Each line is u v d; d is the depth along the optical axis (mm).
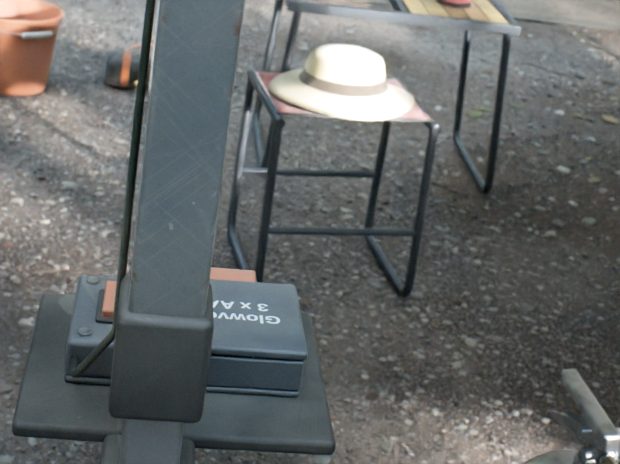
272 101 2440
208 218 466
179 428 493
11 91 3421
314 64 2485
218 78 452
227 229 2734
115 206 2820
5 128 3189
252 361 561
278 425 546
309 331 635
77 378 552
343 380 2222
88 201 2824
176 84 450
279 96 2461
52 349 579
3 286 2374
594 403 1352
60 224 2686
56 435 519
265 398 566
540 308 2624
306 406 564
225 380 562
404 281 2656
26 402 532
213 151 459
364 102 2459
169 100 451
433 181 3269
